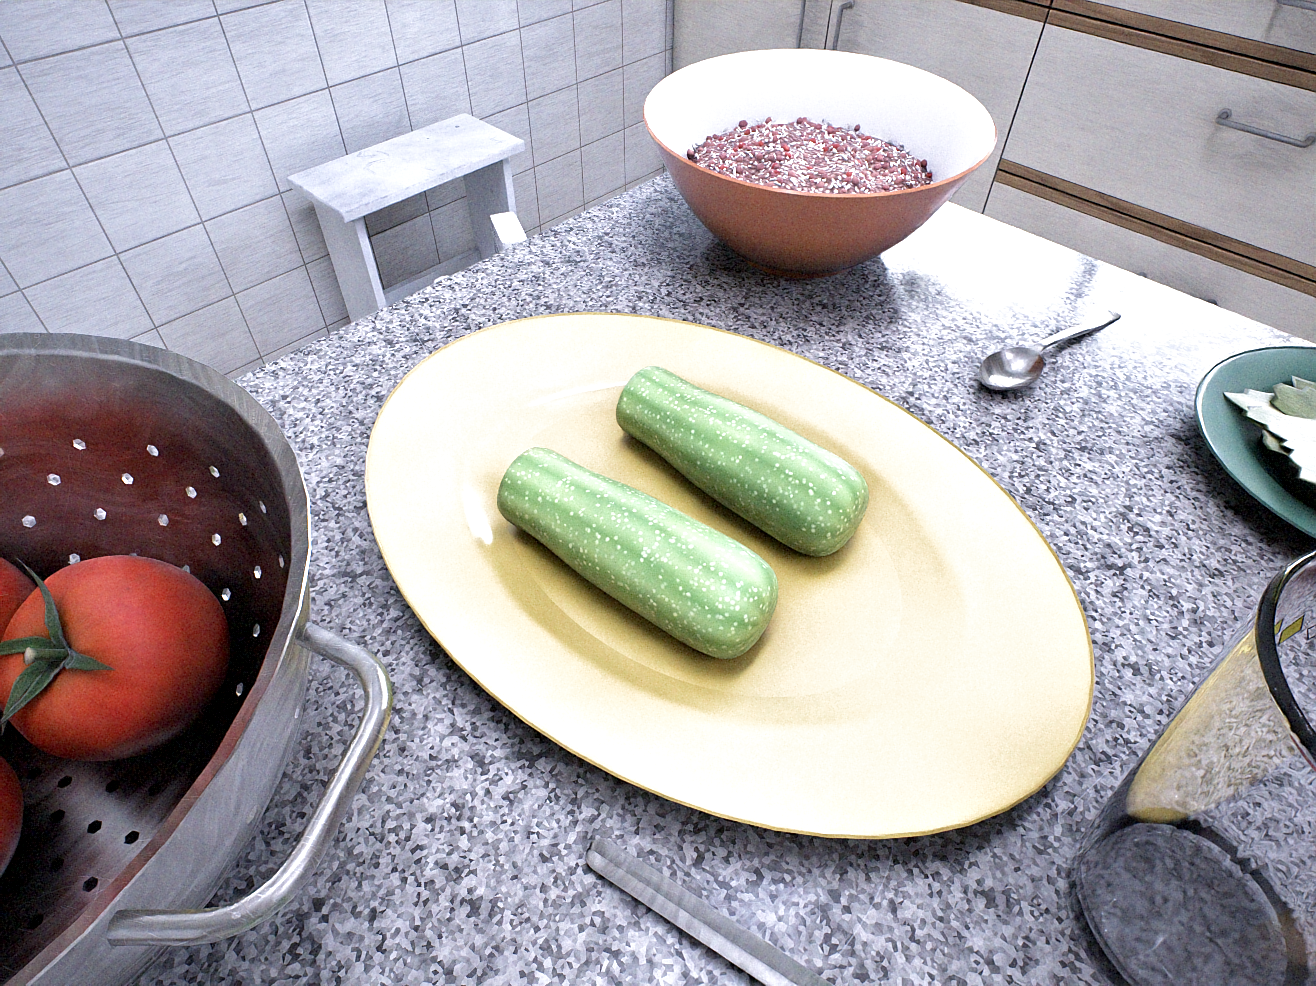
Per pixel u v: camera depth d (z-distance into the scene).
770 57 0.557
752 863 0.274
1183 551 0.368
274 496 0.258
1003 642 0.312
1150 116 1.398
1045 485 0.396
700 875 0.272
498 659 0.302
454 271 1.797
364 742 0.176
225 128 1.389
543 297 0.502
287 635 0.192
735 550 0.306
